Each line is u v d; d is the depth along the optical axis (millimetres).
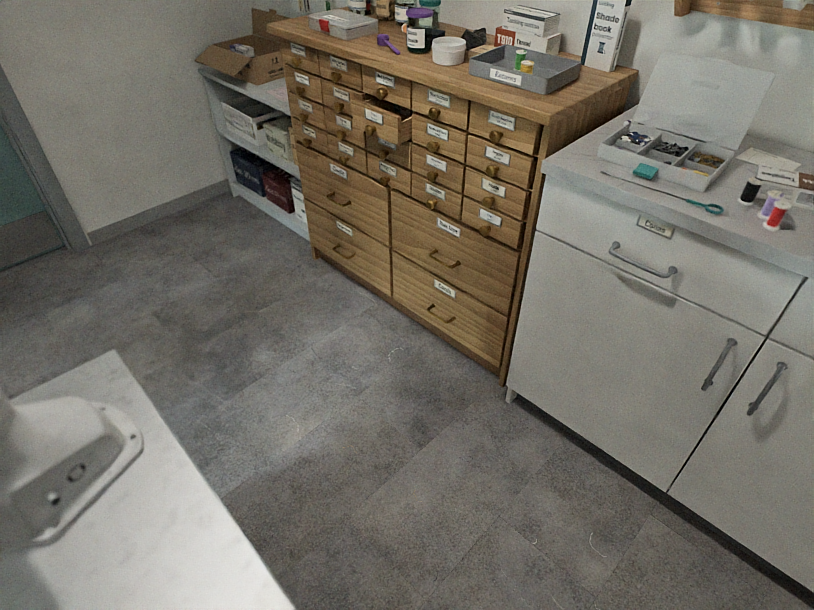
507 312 1590
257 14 2333
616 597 1312
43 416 649
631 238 1118
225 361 1908
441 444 1645
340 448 1634
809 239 933
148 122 2383
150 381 1836
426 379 1845
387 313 2104
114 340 1988
